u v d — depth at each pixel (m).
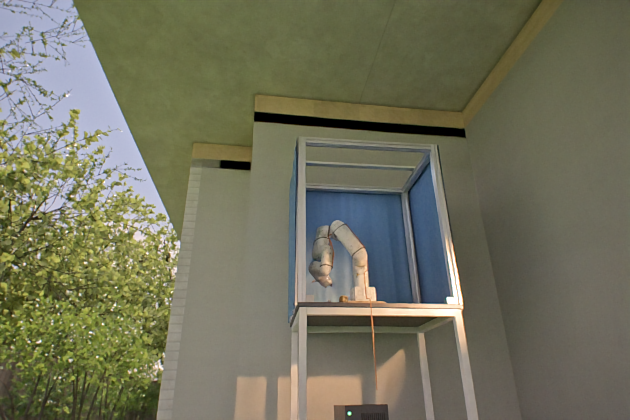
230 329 3.319
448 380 2.673
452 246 2.254
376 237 2.890
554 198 2.451
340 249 2.807
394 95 3.425
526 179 2.717
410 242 2.861
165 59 3.024
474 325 2.854
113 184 16.188
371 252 2.837
